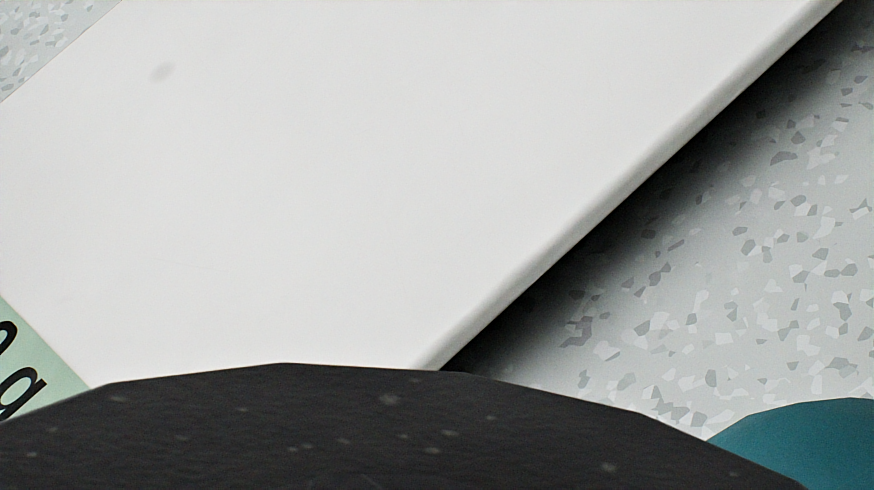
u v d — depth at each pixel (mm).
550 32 494
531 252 451
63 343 496
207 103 531
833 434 155
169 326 484
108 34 568
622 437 68
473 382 70
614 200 455
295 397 68
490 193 468
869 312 428
